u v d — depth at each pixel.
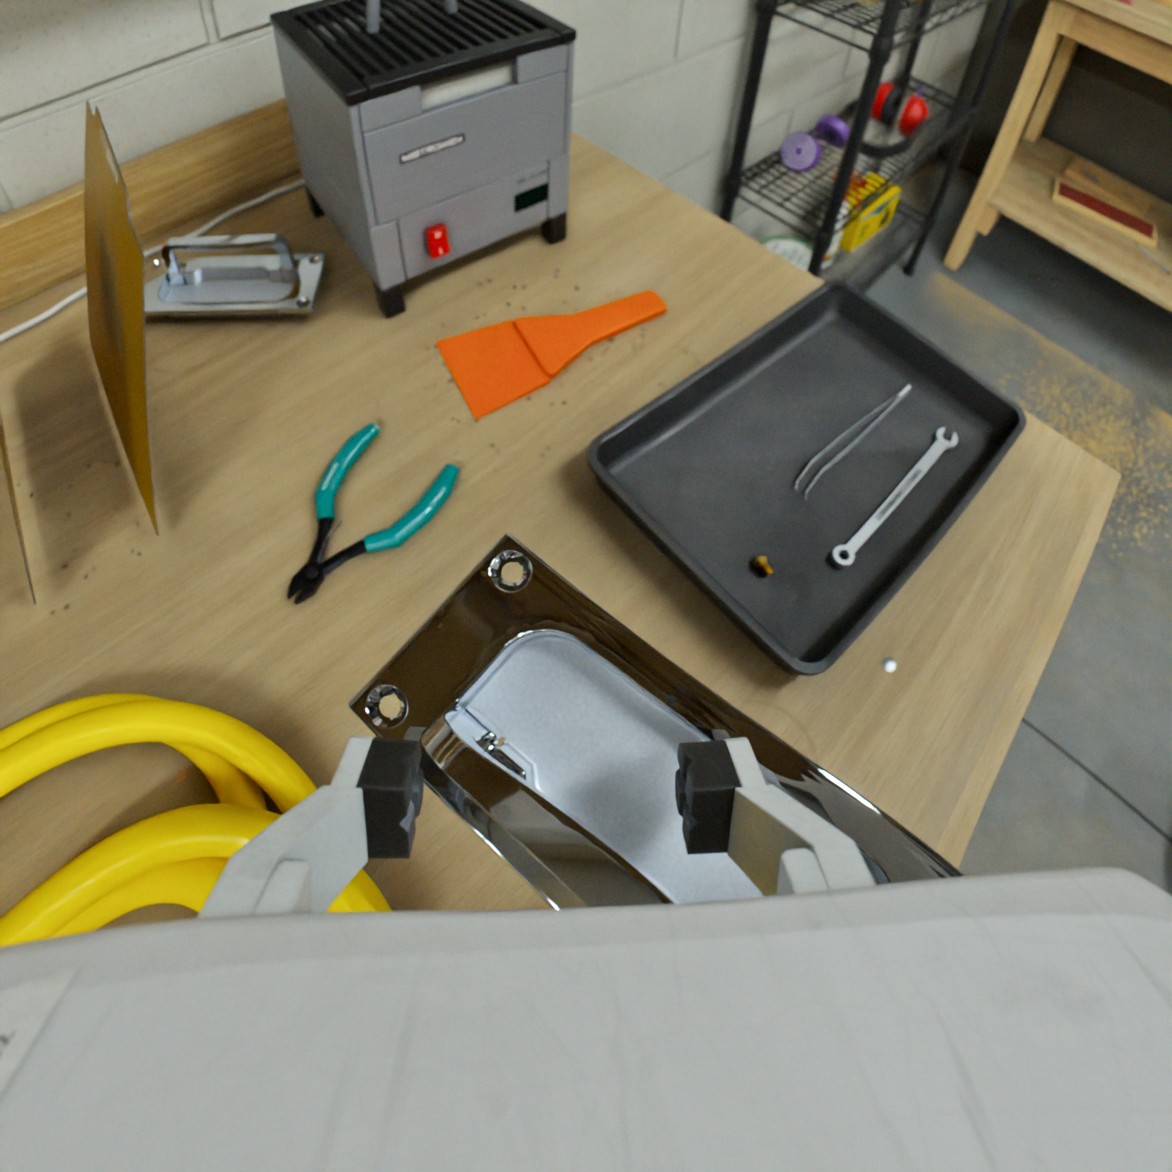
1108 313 1.859
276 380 0.435
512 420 0.429
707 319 0.508
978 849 0.865
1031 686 0.305
